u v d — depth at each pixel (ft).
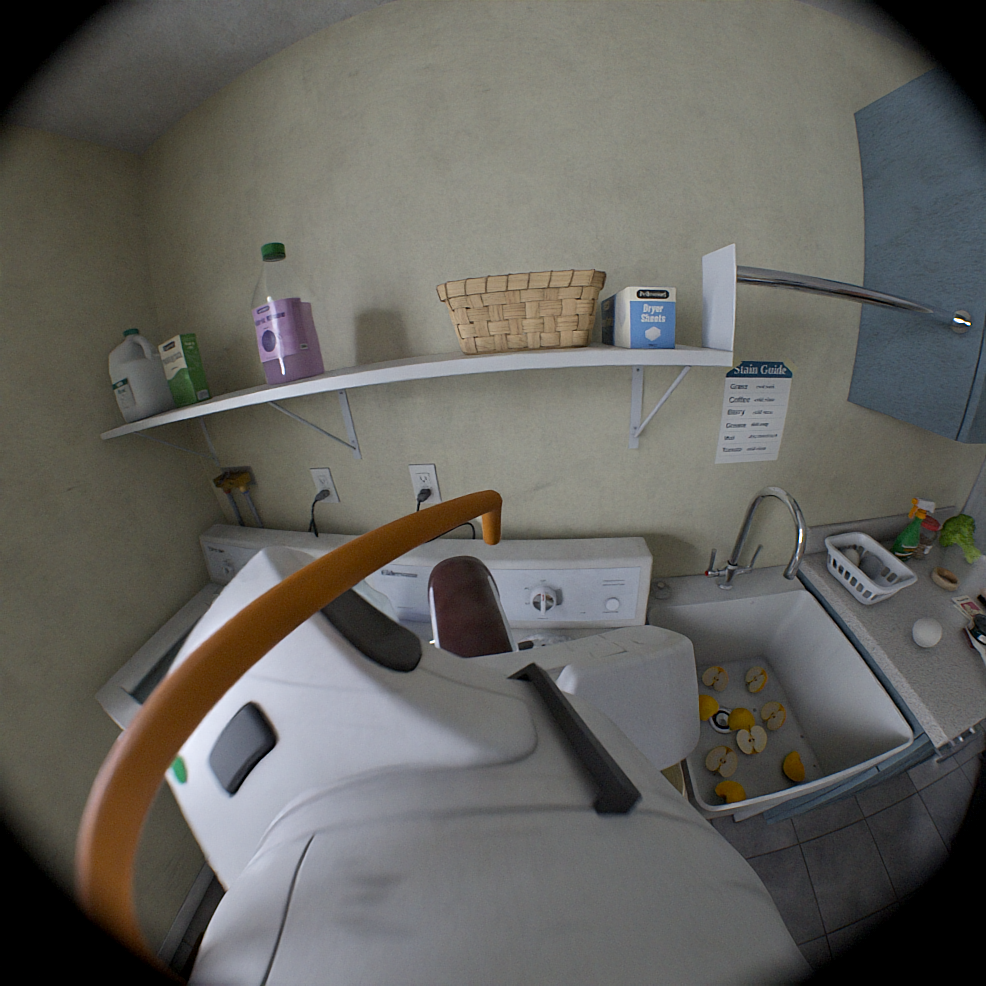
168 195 1.670
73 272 1.269
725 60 0.901
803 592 2.087
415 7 0.968
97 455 1.741
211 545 2.688
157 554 2.296
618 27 0.938
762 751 1.638
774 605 2.202
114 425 1.902
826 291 0.873
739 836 1.765
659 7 0.790
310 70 1.217
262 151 1.531
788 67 0.781
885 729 0.920
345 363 2.243
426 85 1.295
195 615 2.261
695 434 2.103
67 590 1.346
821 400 1.795
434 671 0.176
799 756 1.352
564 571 2.096
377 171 1.607
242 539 2.626
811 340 1.639
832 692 1.488
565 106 1.294
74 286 1.314
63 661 1.151
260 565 0.174
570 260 1.754
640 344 1.091
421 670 0.169
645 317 1.045
